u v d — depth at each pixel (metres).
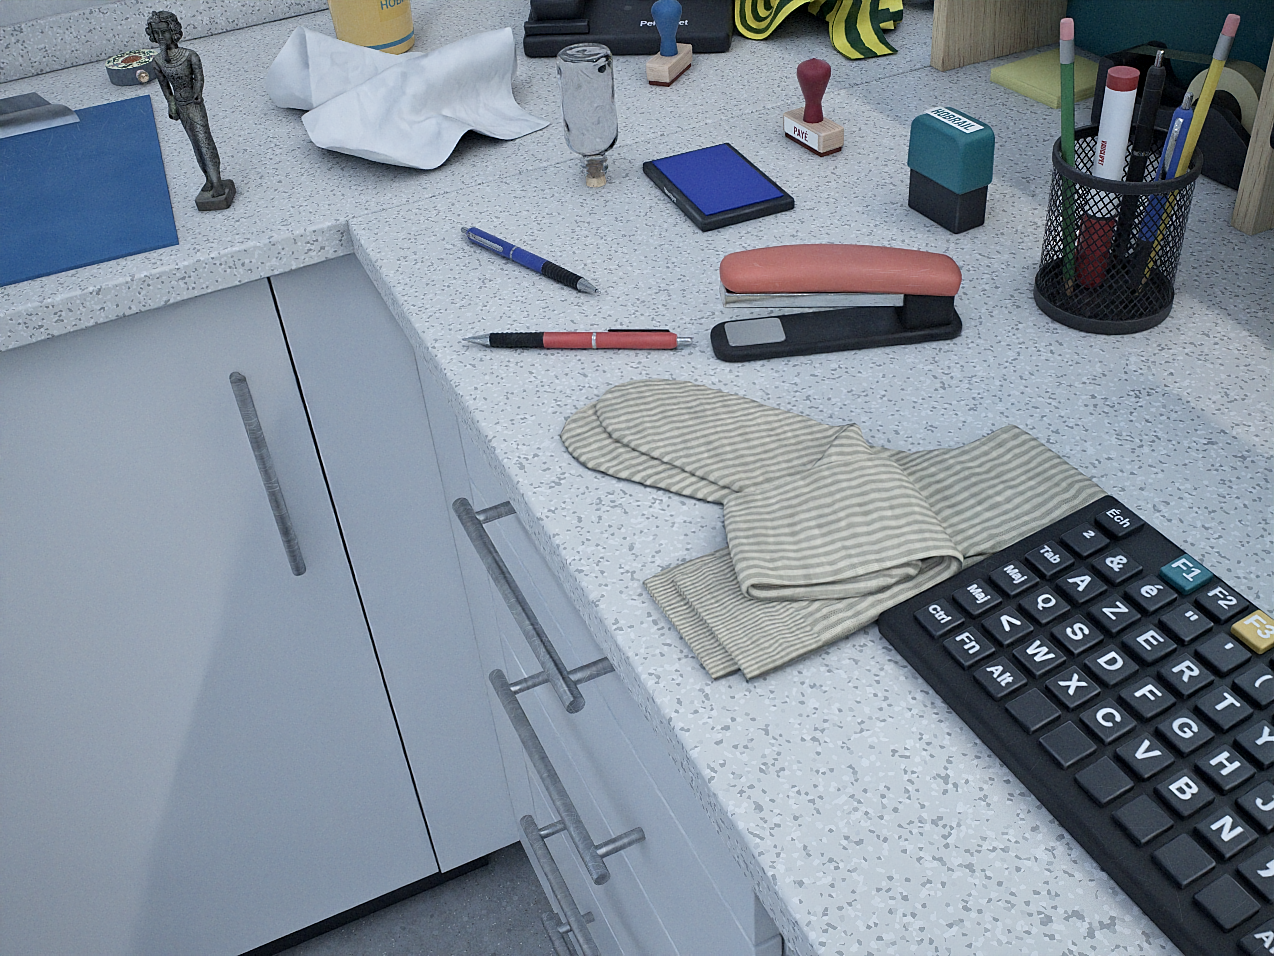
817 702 0.544
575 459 0.689
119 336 0.941
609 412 0.705
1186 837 0.458
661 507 0.652
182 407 0.995
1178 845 0.457
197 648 1.130
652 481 0.664
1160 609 0.543
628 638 0.582
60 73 1.229
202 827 1.254
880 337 0.748
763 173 0.923
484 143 1.021
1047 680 0.525
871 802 0.502
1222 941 0.431
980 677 0.527
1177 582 0.549
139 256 0.912
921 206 0.871
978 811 0.495
